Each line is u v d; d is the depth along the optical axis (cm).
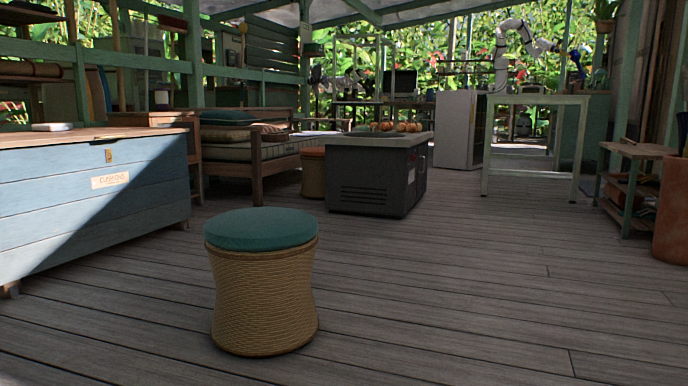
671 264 196.3
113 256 201.0
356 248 215.6
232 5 666.7
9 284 156.1
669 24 397.7
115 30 274.0
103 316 144.3
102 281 172.6
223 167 303.2
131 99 482.0
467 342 130.7
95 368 115.8
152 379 111.6
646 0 420.7
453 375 114.6
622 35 503.2
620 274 184.3
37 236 163.6
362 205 273.8
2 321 139.8
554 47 350.5
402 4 786.7
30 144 156.9
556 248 217.8
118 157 196.3
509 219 272.8
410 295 162.8
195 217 271.4
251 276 115.8
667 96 402.8
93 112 268.6
